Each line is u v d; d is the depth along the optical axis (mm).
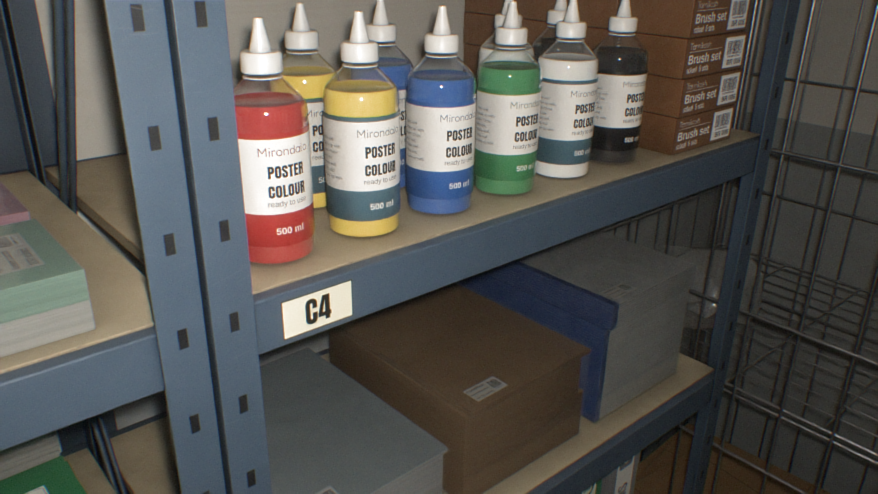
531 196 813
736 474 1987
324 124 669
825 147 1871
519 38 761
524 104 771
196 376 556
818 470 2105
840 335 1960
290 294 595
